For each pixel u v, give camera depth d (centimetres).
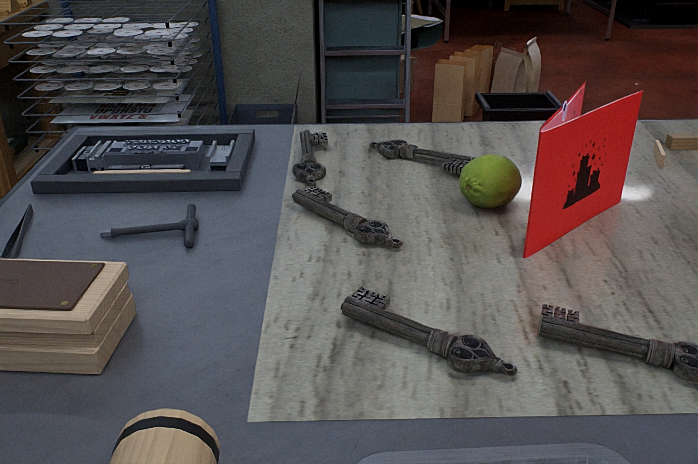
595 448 41.7
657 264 64.0
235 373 50.9
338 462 43.2
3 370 51.3
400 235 69.4
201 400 48.3
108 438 45.2
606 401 47.9
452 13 633.2
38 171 84.7
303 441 44.8
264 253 66.5
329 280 62.0
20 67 294.9
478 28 575.2
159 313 57.7
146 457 35.9
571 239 68.4
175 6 284.1
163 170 80.4
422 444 44.5
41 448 44.4
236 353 52.9
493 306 58.2
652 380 49.7
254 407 47.6
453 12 637.4
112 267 54.4
